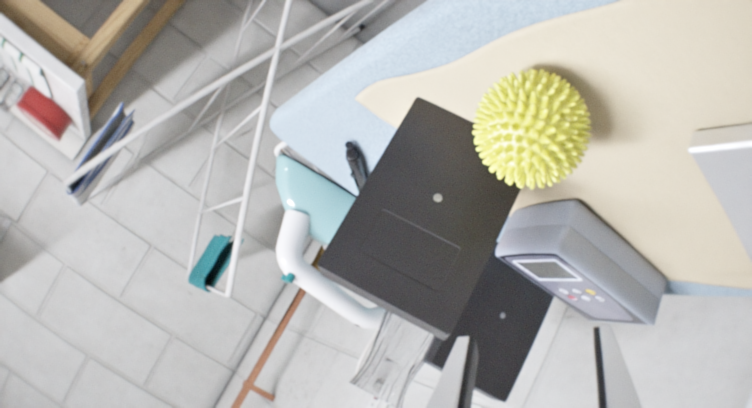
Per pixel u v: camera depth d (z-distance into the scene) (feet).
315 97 1.681
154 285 5.347
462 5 1.008
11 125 4.748
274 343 4.516
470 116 1.326
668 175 1.102
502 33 1.016
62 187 4.978
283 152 2.400
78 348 4.919
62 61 3.449
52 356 4.764
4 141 4.693
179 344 5.407
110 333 5.085
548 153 0.947
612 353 0.468
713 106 0.854
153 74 5.493
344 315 2.459
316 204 2.380
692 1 0.698
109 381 5.019
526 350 1.901
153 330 5.296
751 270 1.197
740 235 1.020
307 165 2.390
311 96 1.697
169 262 5.440
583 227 1.369
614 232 1.420
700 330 1.806
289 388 4.372
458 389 0.486
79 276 4.992
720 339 1.700
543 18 0.924
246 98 5.951
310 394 4.025
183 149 5.596
